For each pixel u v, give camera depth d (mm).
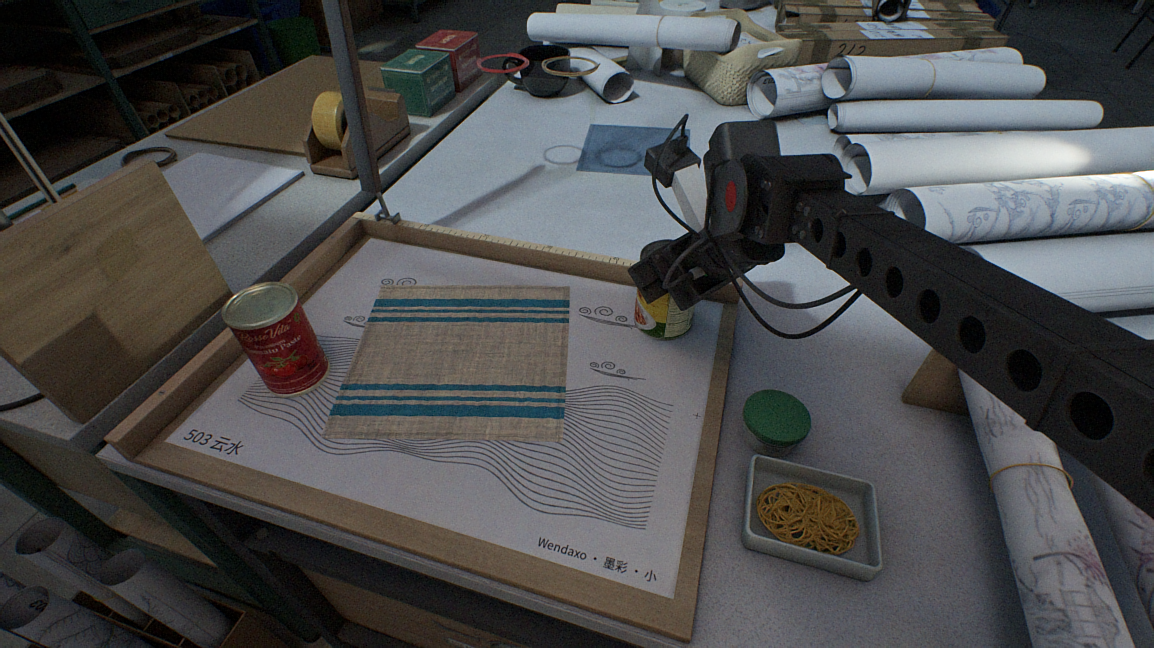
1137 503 164
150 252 617
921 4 1598
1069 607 370
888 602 467
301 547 728
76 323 558
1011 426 477
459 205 945
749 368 664
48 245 521
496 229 889
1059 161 773
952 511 527
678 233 877
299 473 549
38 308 524
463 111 1236
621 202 948
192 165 998
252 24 2969
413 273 786
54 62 2479
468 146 1111
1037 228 671
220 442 577
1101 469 174
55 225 523
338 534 516
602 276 771
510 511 517
